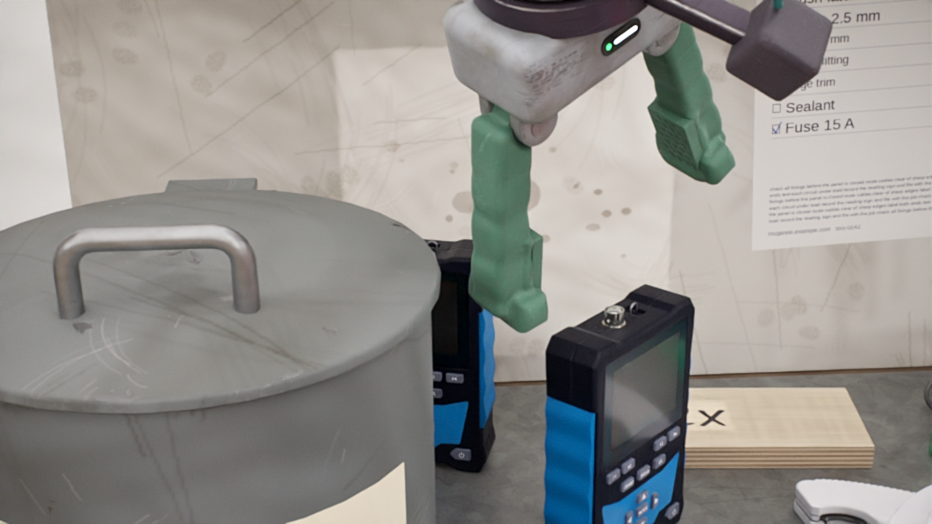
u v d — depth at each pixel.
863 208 0.863
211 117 0.813
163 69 0.800
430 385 0.543
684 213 0.857
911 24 0.819
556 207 0.850
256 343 0.470
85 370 0.456
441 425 0.785
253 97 0.810
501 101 0.489
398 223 0.582
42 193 1.222
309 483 0.480
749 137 0.840
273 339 0.472
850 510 0.733
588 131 0.832
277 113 0.815
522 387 0.888
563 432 0.666
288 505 0.479
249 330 0.475
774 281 0.879
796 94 0.831
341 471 0.488
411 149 0.829
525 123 0.497
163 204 0.580
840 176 0.854
